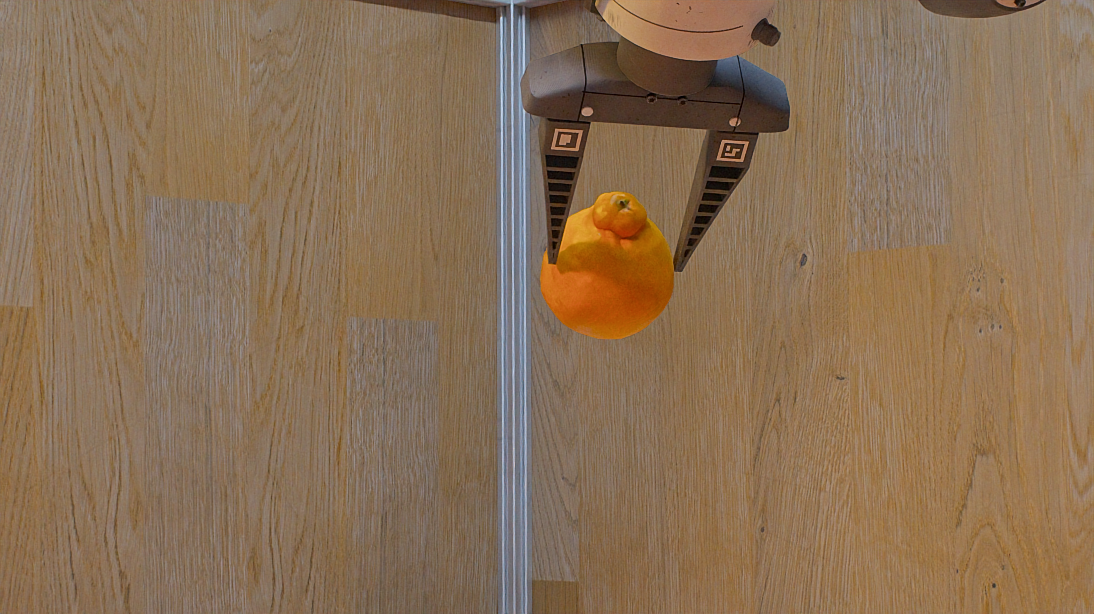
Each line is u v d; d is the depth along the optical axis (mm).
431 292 1952
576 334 1958
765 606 1805
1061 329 1631
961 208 1694
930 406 1706
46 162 1723
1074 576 1616
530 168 2004
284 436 1848
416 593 1926
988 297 1675
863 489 1745
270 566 1834
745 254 1834
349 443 1889
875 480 1737
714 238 1857
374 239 1916
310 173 1878
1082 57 1629
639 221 1319
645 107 1234
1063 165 1636
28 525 1698
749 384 1825
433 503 1942
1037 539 1638
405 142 1942
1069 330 1627
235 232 1828
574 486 1952
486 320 1990
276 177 1856
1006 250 1666
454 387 1963
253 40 1848
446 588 1947
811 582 1775
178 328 1790
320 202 1883
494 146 2005
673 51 1174
